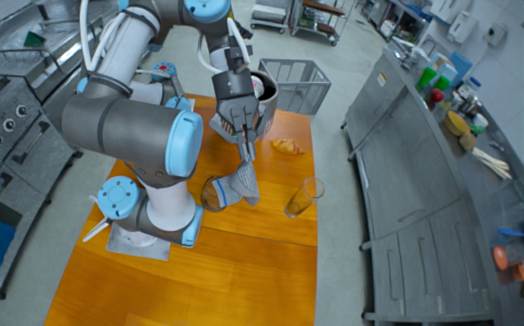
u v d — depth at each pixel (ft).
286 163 2.351
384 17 11.853
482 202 1.621
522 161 1.844
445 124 2.449
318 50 9.505
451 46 3.635
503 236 1.323
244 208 2.020
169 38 9.420
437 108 2.703
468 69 2.924
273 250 1.778
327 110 6.737
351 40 10.968
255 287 1.585
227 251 1.769
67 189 4.659
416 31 10.815
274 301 1.513
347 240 4.155
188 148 0.686
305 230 1.889
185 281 1.602
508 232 1.299
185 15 0.903
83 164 5.120
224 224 1.919
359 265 3.799
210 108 2.841
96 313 1.375
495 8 2.188
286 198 2.092
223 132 1.269
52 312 1.316
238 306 1.492
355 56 9.607
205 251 1.764
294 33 10.045
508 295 0.932
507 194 1.665
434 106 2.727
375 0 13.176
